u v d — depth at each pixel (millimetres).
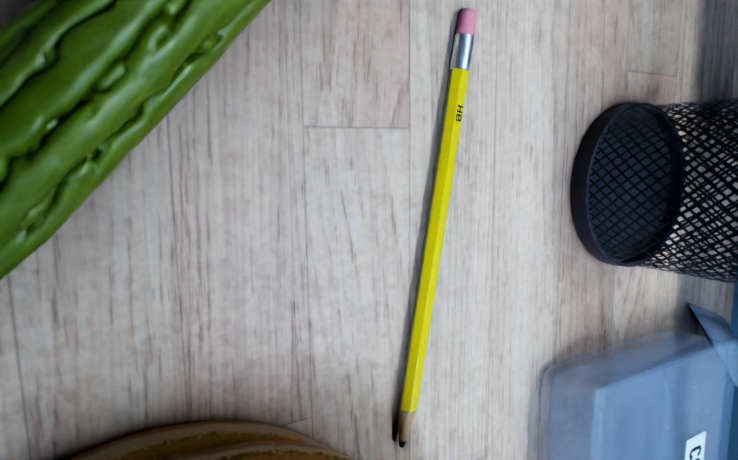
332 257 193
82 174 121
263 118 173
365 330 204
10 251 120
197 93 162
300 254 186
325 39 181
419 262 213
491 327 239
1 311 143
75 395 155
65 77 111
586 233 254
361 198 196
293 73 176
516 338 248
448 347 227
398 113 199
